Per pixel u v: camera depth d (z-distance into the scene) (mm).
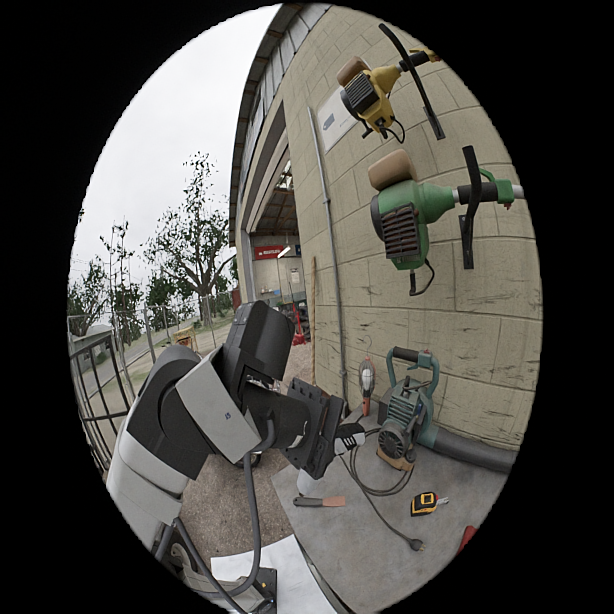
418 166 321
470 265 252
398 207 240
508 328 130
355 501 305
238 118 1892
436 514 133
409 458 314
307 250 1067
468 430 251
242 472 1056
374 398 724
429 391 363
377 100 196
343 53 265
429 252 384
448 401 355
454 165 200
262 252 6103
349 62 159
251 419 102
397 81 196
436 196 187
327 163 705
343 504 306
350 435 229
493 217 131
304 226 1044
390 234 277
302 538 226
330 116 563
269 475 1050
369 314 690
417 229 233
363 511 267
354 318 785
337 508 300
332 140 617
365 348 745
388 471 356
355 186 597
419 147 285
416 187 218
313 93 586
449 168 221
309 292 1144
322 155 719
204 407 64
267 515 702
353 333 809
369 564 116
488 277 195
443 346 380
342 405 181
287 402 156
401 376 564
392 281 550
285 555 187
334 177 692
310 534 236
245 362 110
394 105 276
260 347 129
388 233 281
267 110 1232
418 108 205
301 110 741
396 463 348
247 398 114
